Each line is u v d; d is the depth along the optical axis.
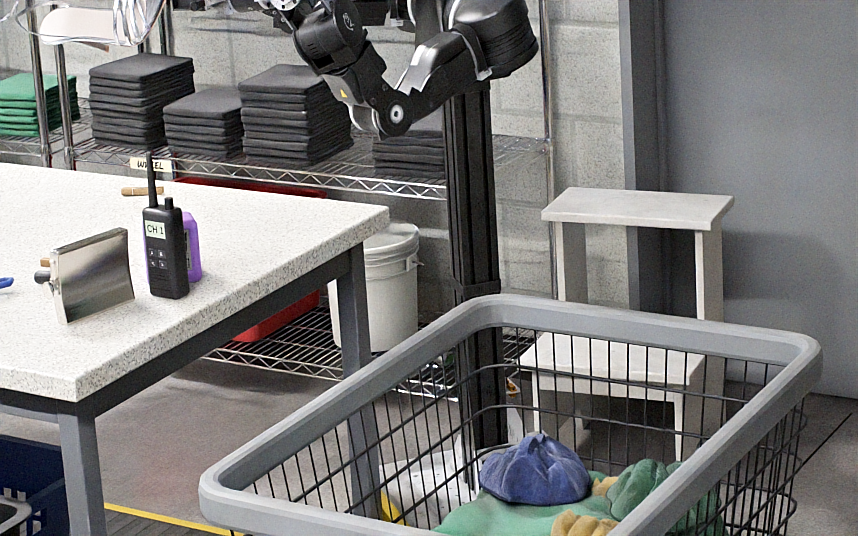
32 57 5.212
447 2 3.090
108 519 4.590
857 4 4.658
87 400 2.739
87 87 5.745
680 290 5.088
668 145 5.005
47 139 5.269
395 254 4.976
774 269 4.937
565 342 4.658
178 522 4.550
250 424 5.066
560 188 5.011
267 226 3.220
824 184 4.813
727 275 5.008
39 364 2.722
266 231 3.196
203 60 5.501
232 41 5.433
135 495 4.722
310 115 4.858
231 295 2.938
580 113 4.929
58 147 5.861
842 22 4.688
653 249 5.013
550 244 5.027
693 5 4.876
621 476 2.713
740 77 4.858
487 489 2.802
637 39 4.840
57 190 3.504
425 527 3.255
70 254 2.841
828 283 4.871
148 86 5.103
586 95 4.908
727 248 4.990
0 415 5.242
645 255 4.977
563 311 2.915
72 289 2.856
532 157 5.031
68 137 5.220
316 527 2.332
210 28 5.461
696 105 4.938
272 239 3.156
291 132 4.887
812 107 4.780
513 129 5.040
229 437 4.999
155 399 5.267
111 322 2.856
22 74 5.535
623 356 4.551
